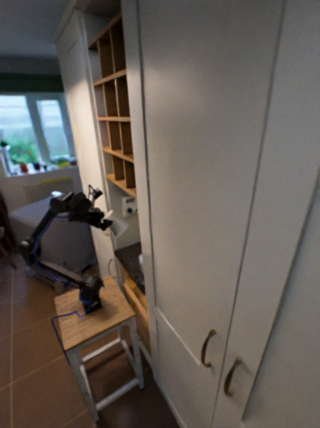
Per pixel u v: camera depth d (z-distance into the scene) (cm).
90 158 128.4
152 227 76.9
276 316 39.4
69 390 141.9
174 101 48.5
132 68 58.9
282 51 26.7
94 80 95.4
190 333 73.0
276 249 35.0
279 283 36.2
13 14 150.2
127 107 80.6
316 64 24.1
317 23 23.0
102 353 164.3
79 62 97.7
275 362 42.5
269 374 44.9
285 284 35.4
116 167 101.6
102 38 78.1
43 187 330.9
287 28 25.5
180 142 50.6
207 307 57.9
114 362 158.1
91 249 250.0
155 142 60.2
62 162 354.7
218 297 52.4
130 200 126.1
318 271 30.7
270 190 33.2
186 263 62.9
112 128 94.0
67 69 122.2
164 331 93.3
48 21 165.2
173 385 105.6
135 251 134.0
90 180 143.7
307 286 32.7
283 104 28.3
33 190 324.1
